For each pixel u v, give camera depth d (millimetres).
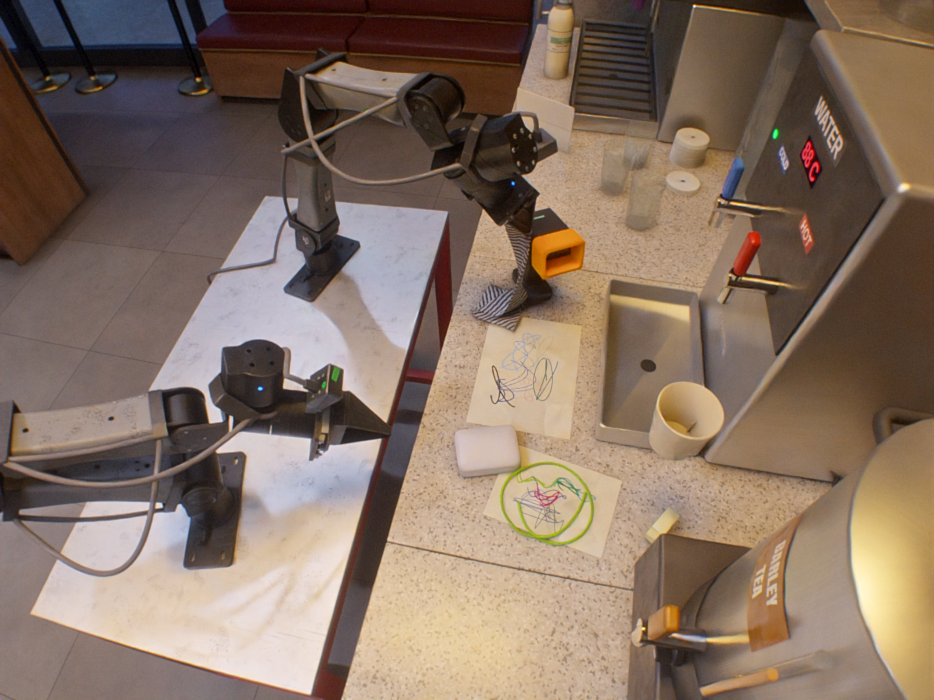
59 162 2557
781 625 347
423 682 660
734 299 798
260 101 3263
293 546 800
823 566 313
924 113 487
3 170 2259
